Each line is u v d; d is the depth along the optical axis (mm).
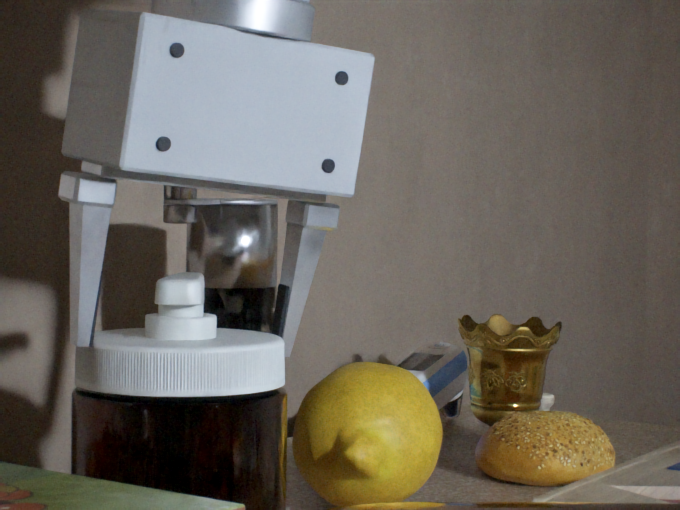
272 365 685
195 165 657
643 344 1519
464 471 914
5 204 859
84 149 667
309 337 1086
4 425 865
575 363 1407
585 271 1415
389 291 1163
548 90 1346
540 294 1350
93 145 661
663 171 1505
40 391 885
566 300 1388
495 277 1287
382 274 1155
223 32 655
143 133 642
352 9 1111
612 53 1441
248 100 666
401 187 1171
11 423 869
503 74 1284
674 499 816
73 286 669
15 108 862
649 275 1517
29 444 880
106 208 663
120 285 934
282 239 1057
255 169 673
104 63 658
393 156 1160
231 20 656
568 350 1395
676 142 1497
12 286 865
